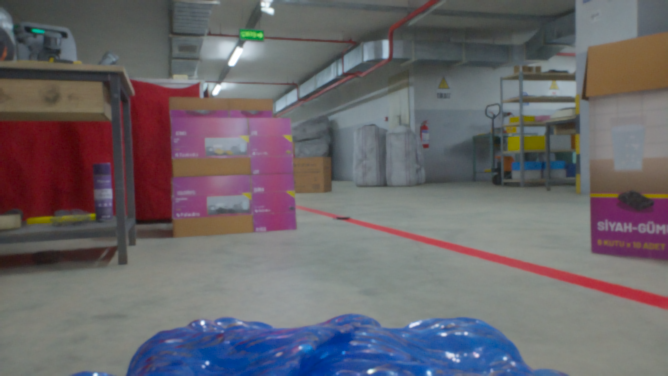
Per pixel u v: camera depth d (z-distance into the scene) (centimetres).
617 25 478.4
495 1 759.8
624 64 174.6
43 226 201.3
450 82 995.2
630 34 465.7
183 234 267.0
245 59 1094.5
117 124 189.9
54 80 183.9
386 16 814.5
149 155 337.2
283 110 1618.7
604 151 181.4
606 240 182.3
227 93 1558.9
